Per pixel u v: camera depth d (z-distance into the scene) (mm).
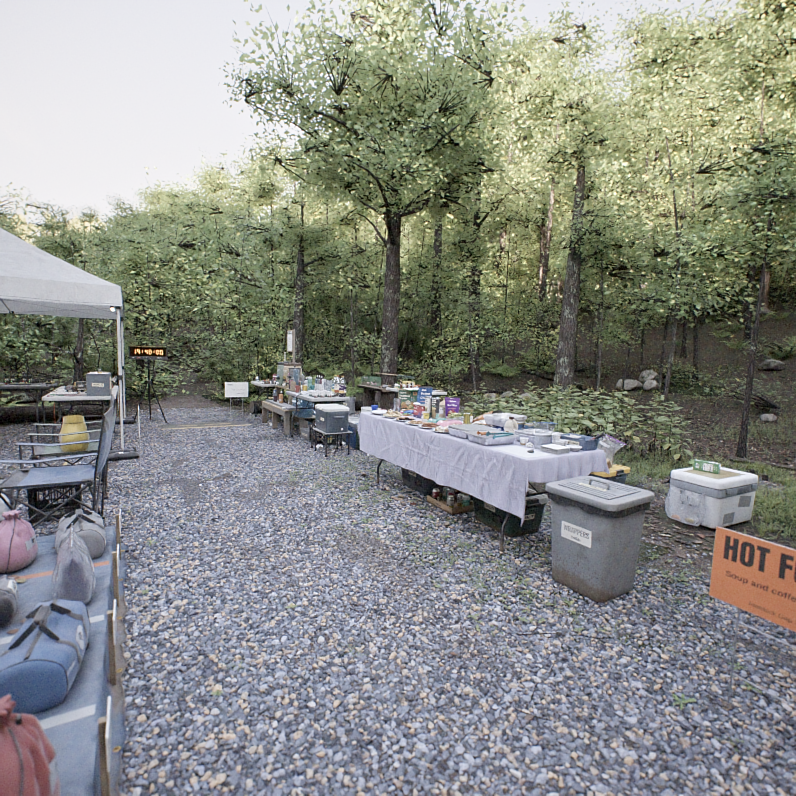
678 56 17359
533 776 1501
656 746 1637
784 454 7186
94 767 1333
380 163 10444
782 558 1677
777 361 12957
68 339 9772
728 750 1626
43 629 1626
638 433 8871
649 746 1636
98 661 1772
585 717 1759
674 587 2806
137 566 2865
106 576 2428
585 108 11200
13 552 2415
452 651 2134
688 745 1651
